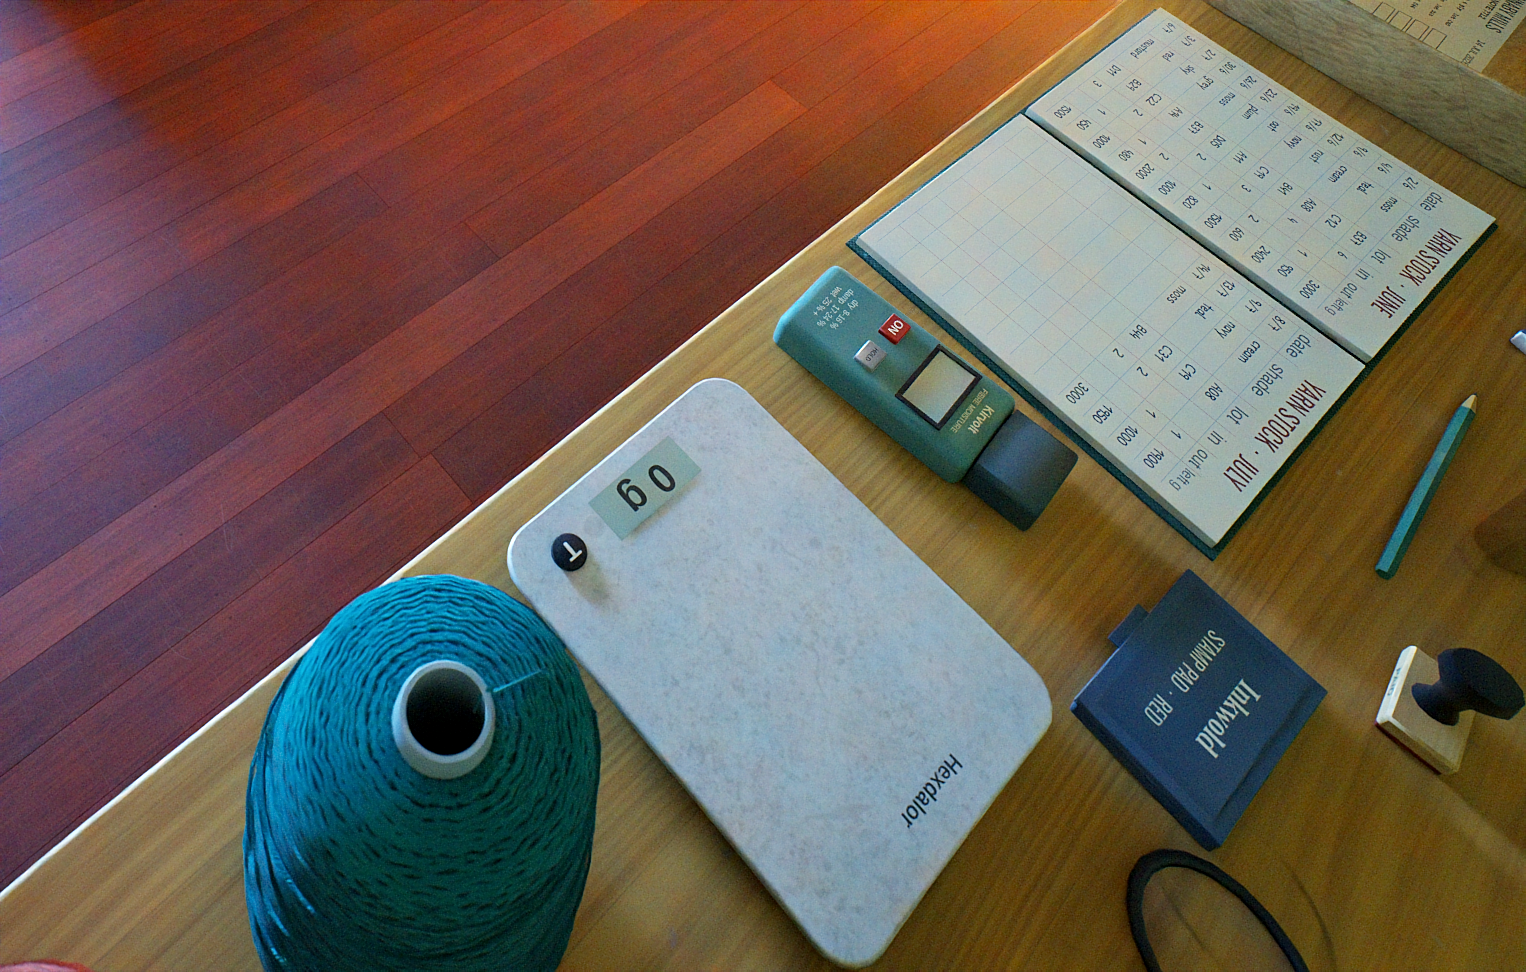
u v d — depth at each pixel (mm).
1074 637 680
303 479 1533
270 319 1675
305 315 1685
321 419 1587
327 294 1710
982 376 751
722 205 1882
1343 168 923
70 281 1685
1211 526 722
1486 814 654
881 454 741
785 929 578
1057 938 590
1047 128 928
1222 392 783
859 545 683
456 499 1535
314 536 1488
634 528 676
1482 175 946
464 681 473
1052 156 902
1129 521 728
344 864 437
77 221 1750
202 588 1435
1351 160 930
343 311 1694
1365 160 931
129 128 1869
